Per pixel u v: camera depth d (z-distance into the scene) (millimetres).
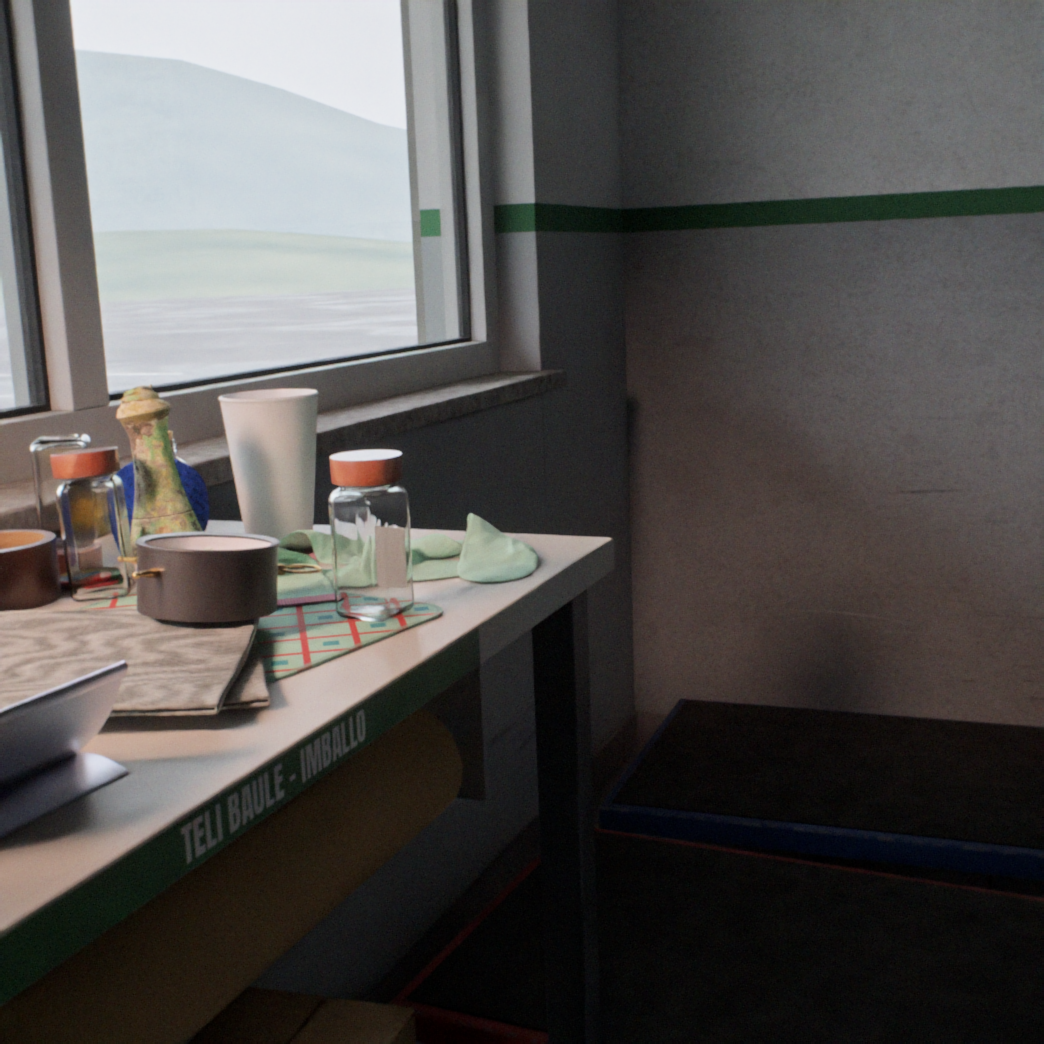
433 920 2075
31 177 1365
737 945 1809
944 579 2704
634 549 2949
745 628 2885
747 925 1862
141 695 730
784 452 2781
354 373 1948
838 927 1846
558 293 2487
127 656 808
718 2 2663
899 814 2206
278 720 737
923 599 2727
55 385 1404
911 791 2298
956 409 2633
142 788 647
